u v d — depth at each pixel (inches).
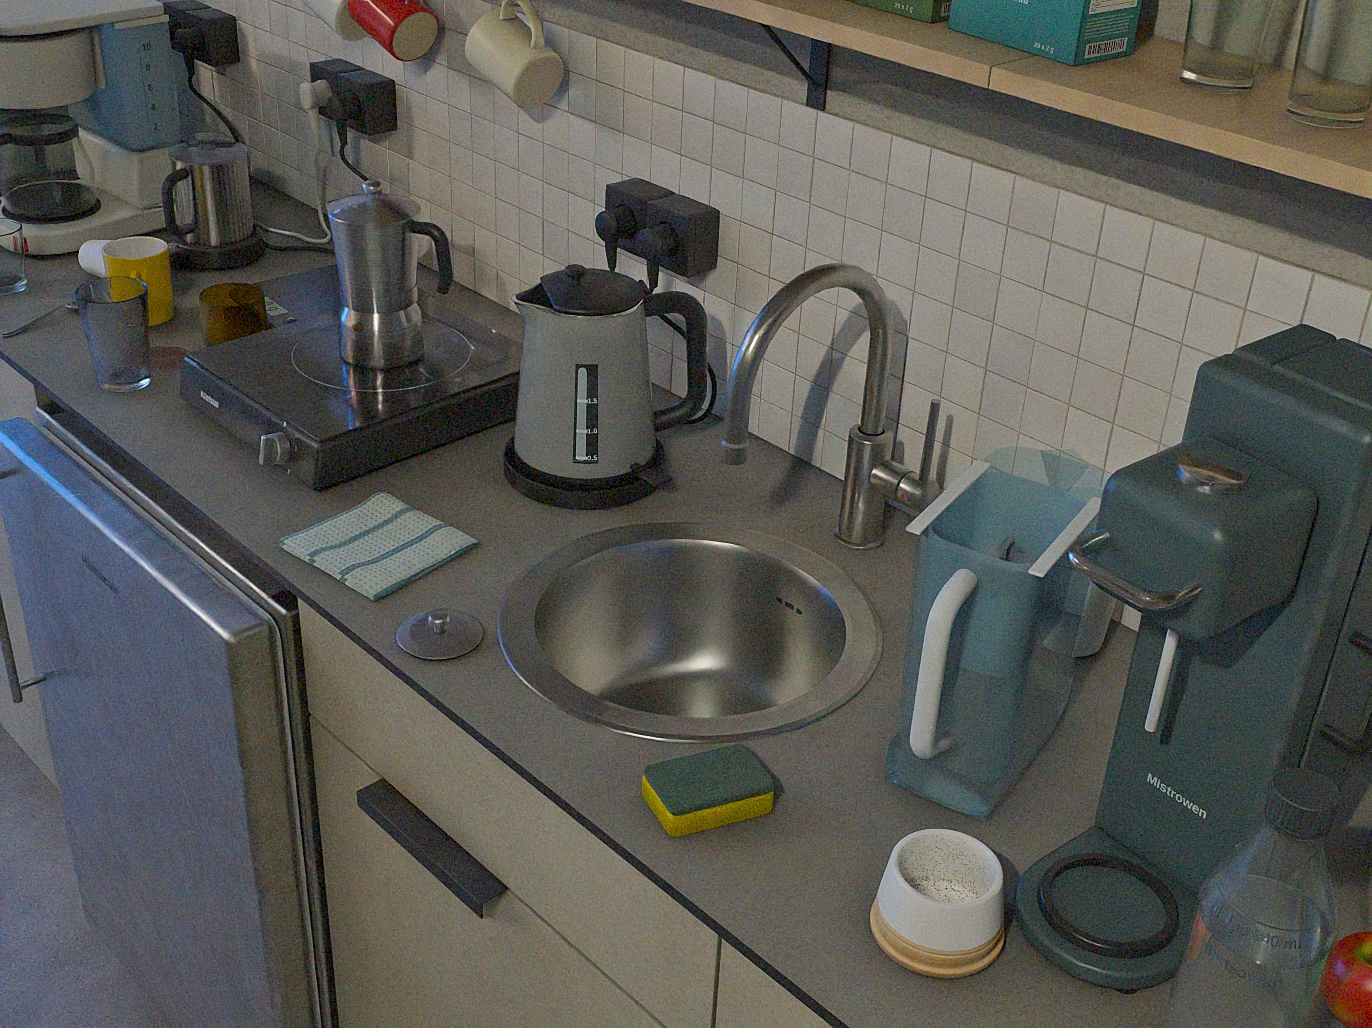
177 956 78.88
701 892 47.40
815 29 52.51
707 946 47.51
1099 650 59.30
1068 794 52.05
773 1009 45.97
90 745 78.17
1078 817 51.09
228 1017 75.87
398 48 78.19
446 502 66.58
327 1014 73.17
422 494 67.07
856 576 63.00
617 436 65.85
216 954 74.04
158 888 77.50
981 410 62.51
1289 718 42.34
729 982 47.25
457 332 75.29
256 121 97.99
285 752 65.29
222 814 67.09
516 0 71.29
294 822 67.28
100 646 71.93
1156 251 54.46
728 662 66.31
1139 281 55.33
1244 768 43.91
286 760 65.51
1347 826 51.29
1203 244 53.13
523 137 78.59
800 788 51.71
